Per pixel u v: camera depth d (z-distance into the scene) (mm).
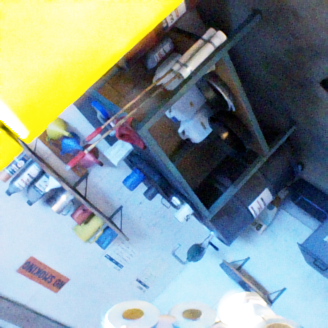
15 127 596
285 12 1937
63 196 2529
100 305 3449
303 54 2092
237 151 2804
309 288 3338
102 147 2697
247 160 2980
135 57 2034
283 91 2558
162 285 3840
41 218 2675
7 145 602
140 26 631
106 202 2943
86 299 3309
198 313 181
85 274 3164
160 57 2435
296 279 3423
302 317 3241
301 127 2747
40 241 2758
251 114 2442
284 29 2050
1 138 592
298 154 3130
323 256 2933
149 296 3802
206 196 2963
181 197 2521
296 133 2877
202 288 3737
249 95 2993
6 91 566
